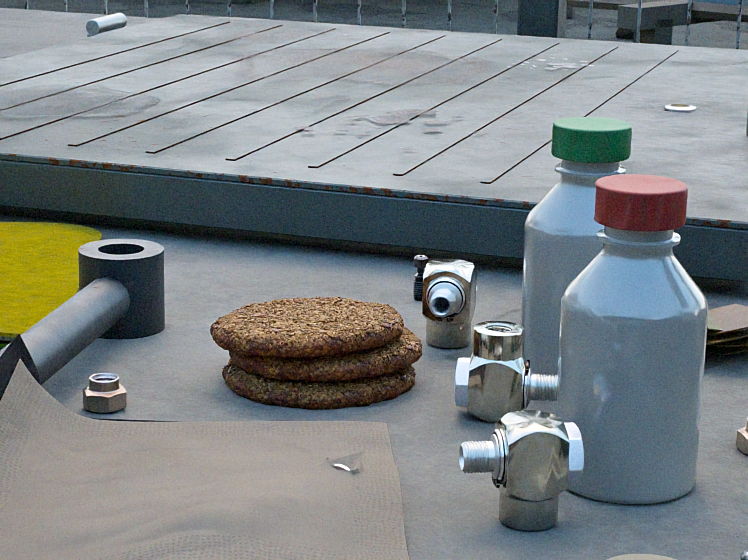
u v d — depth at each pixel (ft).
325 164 3.954
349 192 3.760
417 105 4.702
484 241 3.686
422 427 2.817
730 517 2.492
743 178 3.895
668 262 2.498
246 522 2.314
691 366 2.498
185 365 3.092
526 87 5.016
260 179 3.817
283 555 2.273
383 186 3.749
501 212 3.659
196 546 2.262
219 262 3.757
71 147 4.082
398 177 3.838
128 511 2.408
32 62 5.285
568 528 2.444
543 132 4.369
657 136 4.347
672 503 2.536
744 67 5.456
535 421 2.422
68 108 4.522
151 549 2.268
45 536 2.352
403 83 5.025
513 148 4.169
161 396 2.935
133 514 2.389
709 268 3.546
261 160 3.982
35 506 2.454
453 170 3.918
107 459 2.629
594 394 2.498
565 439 2.398
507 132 4.360
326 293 3.545
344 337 2.870
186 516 2.318
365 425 2.799
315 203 3.788
